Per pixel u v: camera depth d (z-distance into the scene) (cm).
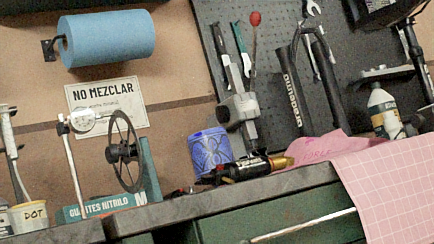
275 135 189.2
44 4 163.6
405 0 153.3
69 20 154.8
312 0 209.9
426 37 233.8
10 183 153.2
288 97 195.0
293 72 180.3
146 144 133.8
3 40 161.6
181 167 175.1
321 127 197.7
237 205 107.8
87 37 155.0
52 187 157.7
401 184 123.4
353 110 205.4
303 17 206.1
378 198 117.4
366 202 115.9
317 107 199.0
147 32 162.9
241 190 108.8
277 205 112.2
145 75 177.5
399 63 220.7
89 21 156.6
